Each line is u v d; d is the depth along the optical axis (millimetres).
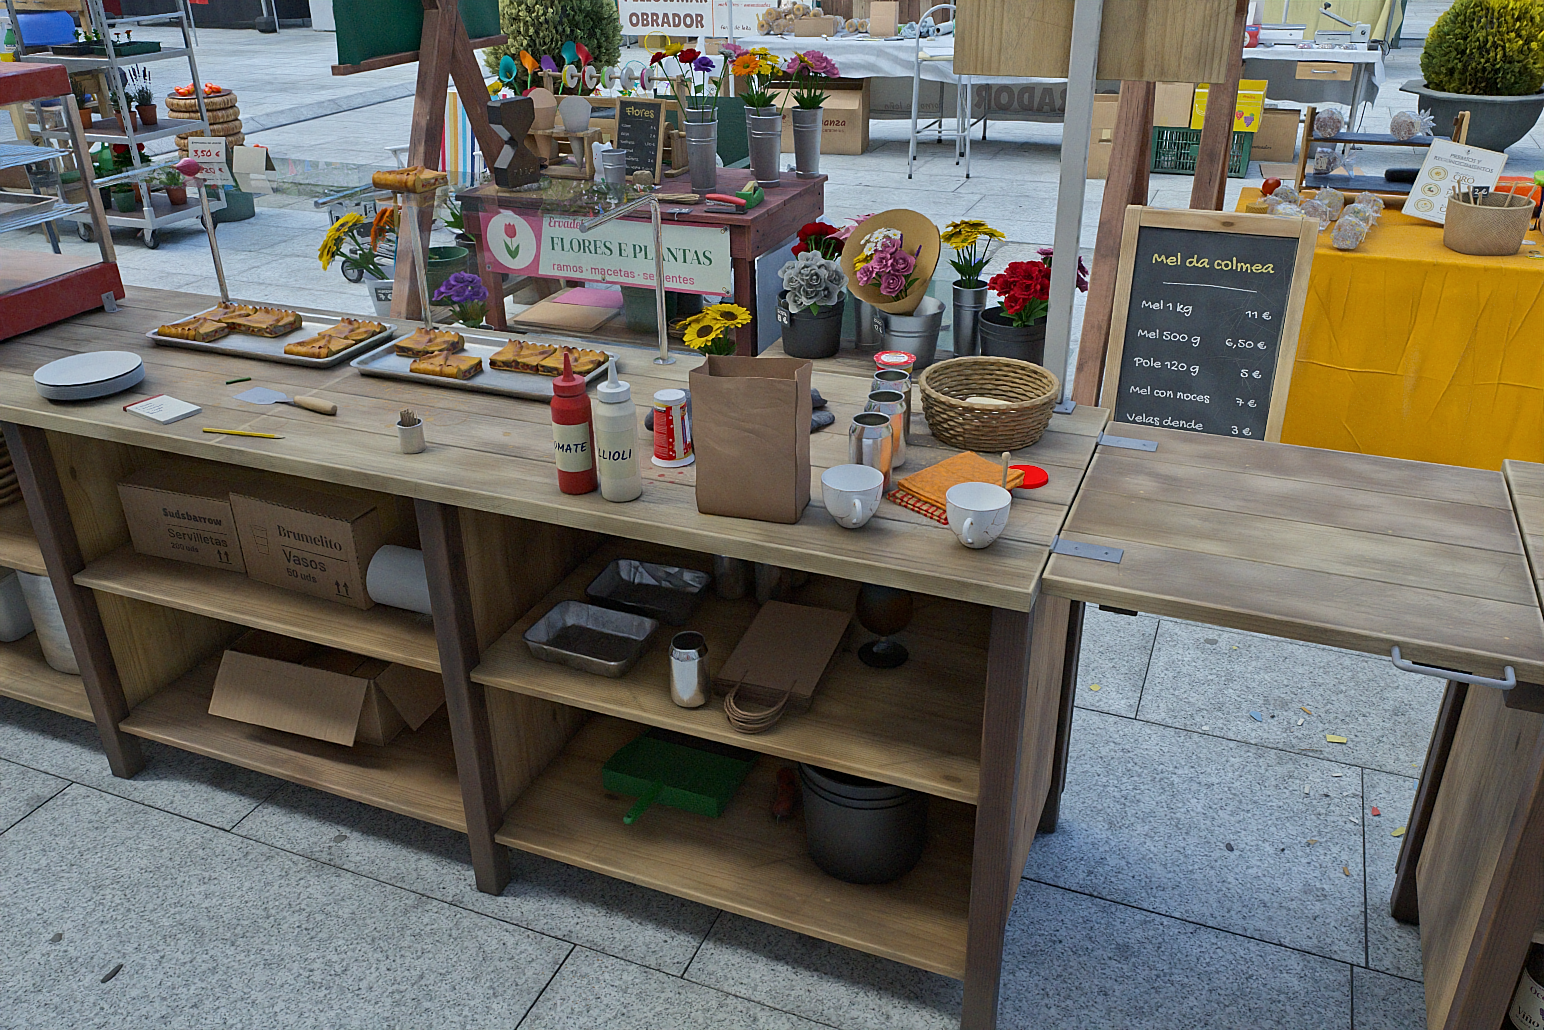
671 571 2352
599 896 2333
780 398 1683
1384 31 11434
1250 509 1791
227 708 2522
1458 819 1918
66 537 2424
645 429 2092
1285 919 2252
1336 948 2189
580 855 2231
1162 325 3366
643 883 2180
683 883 2163
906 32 8450
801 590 2351
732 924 2264
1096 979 2136
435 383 2287
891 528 1753
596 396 2232
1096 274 3560
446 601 2048
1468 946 1722
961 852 2221
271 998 2131
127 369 2306
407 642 2211
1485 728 1842
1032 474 1885
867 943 2033
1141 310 3375
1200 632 3116
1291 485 1860
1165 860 2393
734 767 2440
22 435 2303
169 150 9270
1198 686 2907
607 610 2215
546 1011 2095
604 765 2383
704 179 4383
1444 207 3676
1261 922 2246
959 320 3978
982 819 1807
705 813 2317
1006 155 8628
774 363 1752
